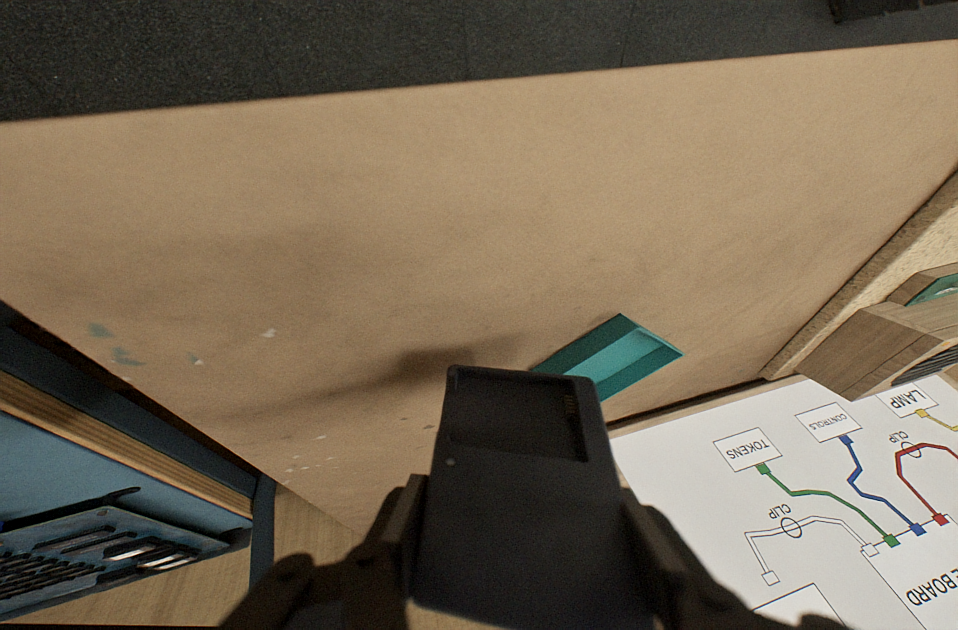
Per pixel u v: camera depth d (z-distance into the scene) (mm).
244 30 703
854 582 255
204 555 345
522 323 181
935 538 273
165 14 659
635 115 117
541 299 172
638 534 88
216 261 113
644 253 169
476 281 151
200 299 121
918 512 284
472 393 146
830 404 338
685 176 142
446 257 137
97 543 266
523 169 120
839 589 252
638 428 310
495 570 90
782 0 947
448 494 107
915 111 152
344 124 96
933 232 211
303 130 94
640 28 899
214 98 765
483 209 127
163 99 743
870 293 250
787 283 230
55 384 206
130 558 308
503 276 153
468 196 121
